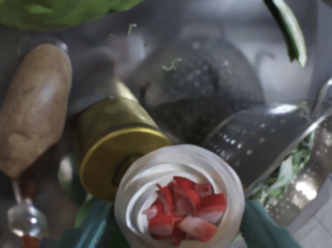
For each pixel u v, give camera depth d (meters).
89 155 0.150
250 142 0.169
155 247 0.098
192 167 0.102
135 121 0.164
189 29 0.185
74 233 0.083
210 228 0.095
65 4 0.054
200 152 0.114
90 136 0.158
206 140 0.267
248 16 0.200
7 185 0.185
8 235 0.218
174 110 0.227
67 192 0.224
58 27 0.068
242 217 0.110
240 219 0.105
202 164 0.105
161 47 0.185
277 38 0.233
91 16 0.070
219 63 0.219
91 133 0.159
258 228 0.087
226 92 0.244
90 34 0.154
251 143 0.168
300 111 0.152
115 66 0.177
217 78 0.228
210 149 0.220
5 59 0.130
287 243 0.069
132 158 0.167
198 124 0.251
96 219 0.098
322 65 0.573
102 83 0.180
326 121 0.247
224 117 0.263
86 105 0.184
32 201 0.209
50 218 0.234
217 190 0.103
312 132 0.239
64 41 0.147
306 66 0.289
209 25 0.190
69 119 0.184
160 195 0.100
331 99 0.181
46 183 0.206
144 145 0.166
